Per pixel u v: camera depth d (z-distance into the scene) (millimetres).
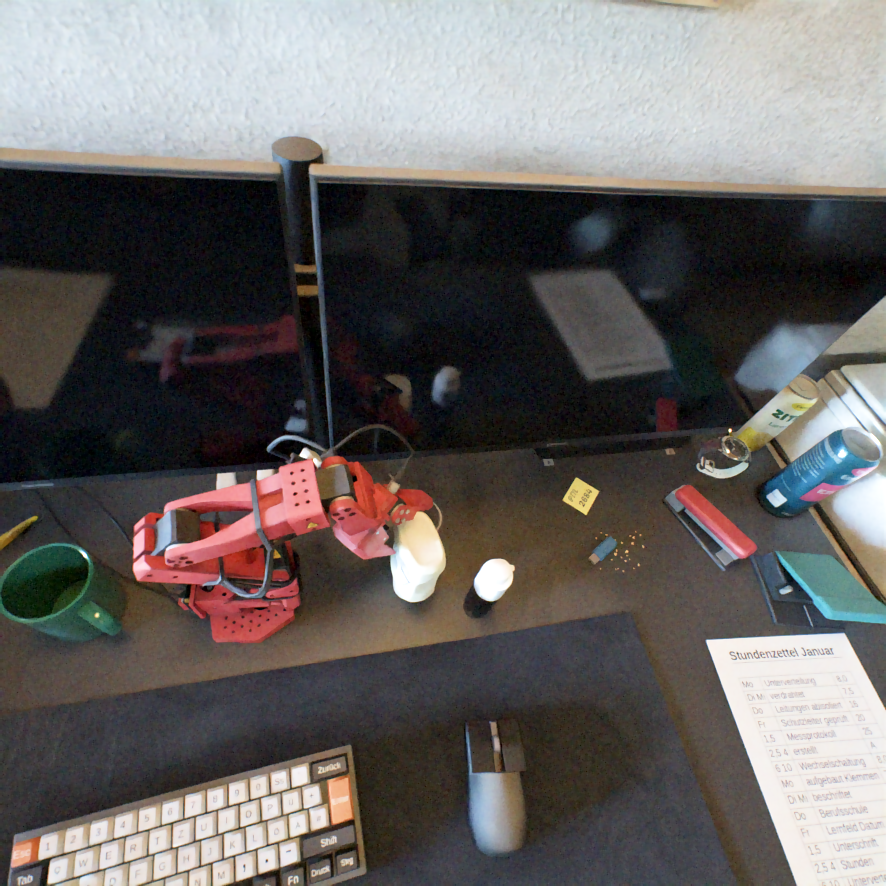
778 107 478
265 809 458
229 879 432
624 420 582
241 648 565
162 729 509
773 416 762
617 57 417
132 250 304
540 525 707
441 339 417
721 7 401
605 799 527
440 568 508
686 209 352
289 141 374
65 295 321
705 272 406
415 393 471
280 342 387
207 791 462
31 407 397
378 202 307
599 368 489
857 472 650
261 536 392
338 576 627
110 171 267
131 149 409
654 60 424
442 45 387
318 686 551
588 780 534
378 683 561
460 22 378
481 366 455
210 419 448
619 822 517
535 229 343
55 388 385
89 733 500
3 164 256
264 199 293
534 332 430
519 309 404
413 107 420
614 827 514
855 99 486
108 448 456
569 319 424
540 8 380
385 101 412
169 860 432
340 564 636
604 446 774
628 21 397
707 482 792
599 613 645
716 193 346
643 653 620
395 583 608
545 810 514
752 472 817
